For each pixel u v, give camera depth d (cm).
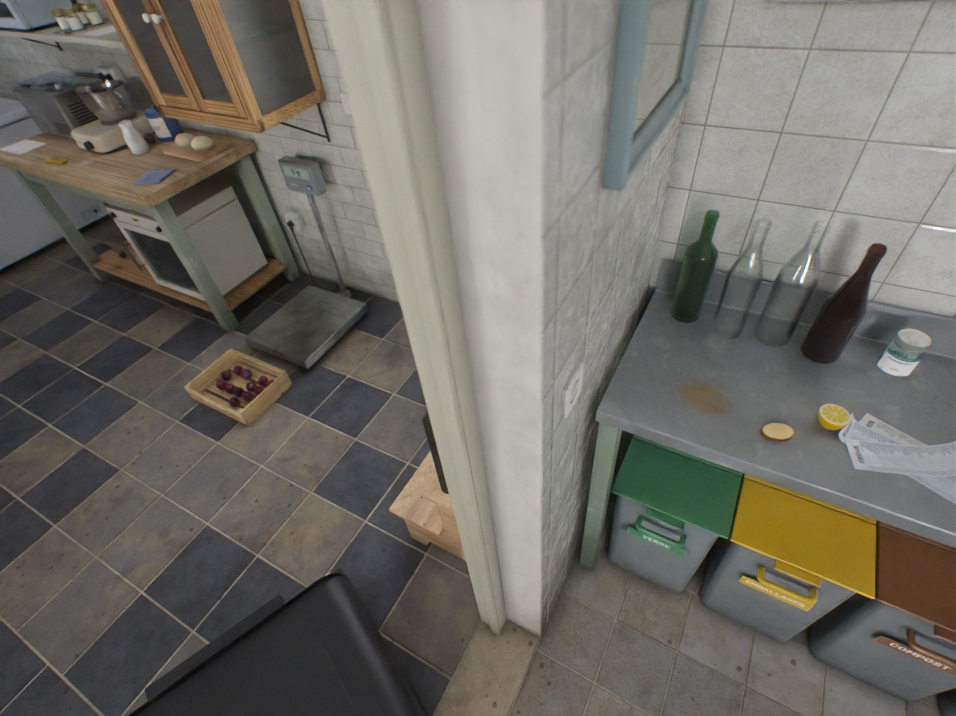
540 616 150.7
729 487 140.3
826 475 98.6
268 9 187.3
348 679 130.7
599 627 164.9
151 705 130.7
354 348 270.5
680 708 148.1
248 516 204.7
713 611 165.3
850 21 88.7
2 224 346.5
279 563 189.6
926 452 99.9
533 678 156.4
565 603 170.9
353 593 151.5
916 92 90.6
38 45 300.9
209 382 257.8
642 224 107.4
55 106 266.4
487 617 161.8
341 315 278.5
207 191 272.0
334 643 137.0
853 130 98.4
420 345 75.3
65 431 246.3
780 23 93.2
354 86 50.1
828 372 116.4
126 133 253.6
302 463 220.6
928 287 110.2
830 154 102.7
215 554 194.5
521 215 56.6
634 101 62.8
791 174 108.4
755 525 132.2
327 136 233.9
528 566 128.0
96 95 255.7
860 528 129.5
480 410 89.0
